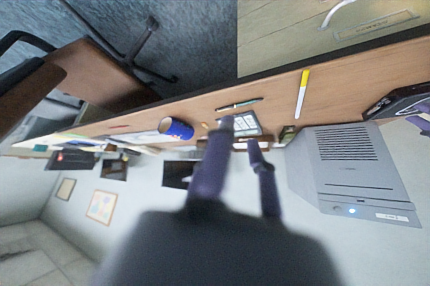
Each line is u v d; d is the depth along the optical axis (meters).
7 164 1.878
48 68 0.295
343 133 0.341
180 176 0.904
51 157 1.399
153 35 0.605
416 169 0.566
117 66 0.430
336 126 0.354
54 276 1.062
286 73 0.184
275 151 0.851
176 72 0.839
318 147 0.355
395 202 0.263
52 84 0.301
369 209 0.277
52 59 0.401
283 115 0.322
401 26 0.152
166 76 0.880
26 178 2.022
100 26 0.574
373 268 0.528
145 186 1.278
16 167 1.945
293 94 0.231
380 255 0.531
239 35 0.281
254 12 0.285
